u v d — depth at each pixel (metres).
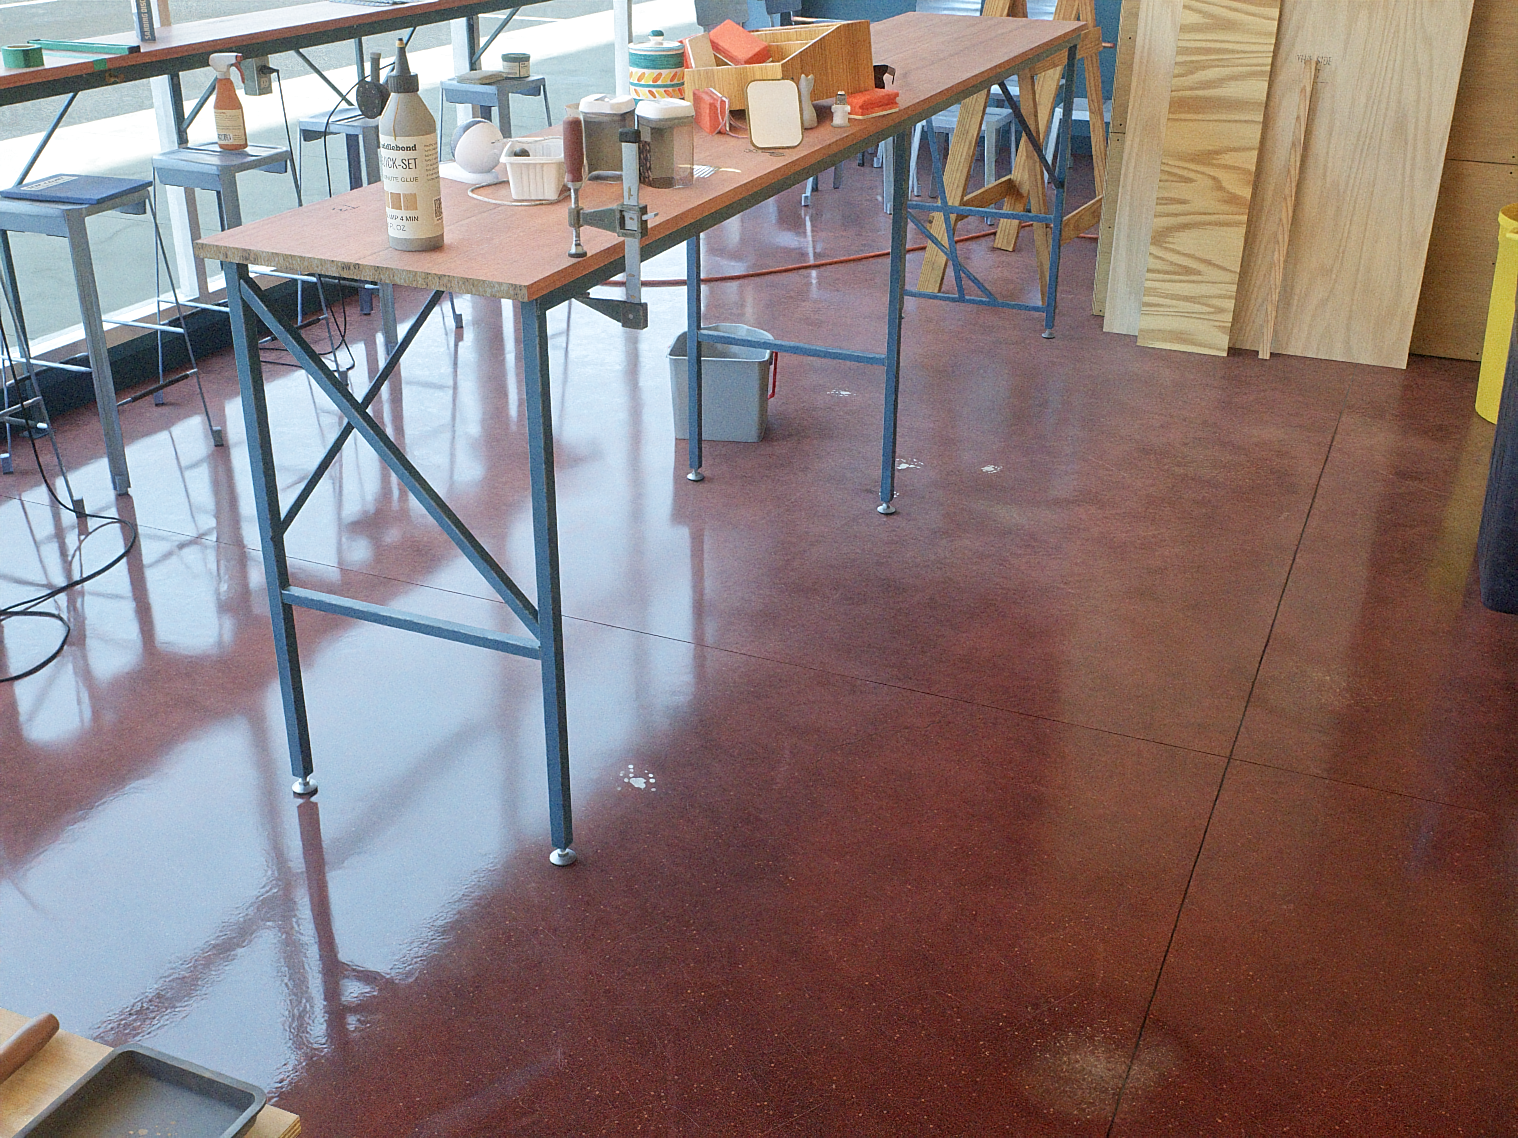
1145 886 2.835
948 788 3.113
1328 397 5.201
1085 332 5.824
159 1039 2.466
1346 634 3.707
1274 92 5.348
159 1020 2.504
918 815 3.029
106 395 4.319
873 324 5.894
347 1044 2.459
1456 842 2.963
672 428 4.896
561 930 2.712
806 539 4.163
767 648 3.624
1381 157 5.284
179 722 3.313
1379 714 3.380
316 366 2.661
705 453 4.709
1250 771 3.176
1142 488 4.493
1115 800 3.080
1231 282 5.505
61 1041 1.453
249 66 5.045
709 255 6.777
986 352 5.602
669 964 2.634
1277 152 5.405
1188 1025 2.512
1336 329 5.515
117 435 4.358
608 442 4.784
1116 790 3.111
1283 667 3.562
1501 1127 2.322
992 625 3.734
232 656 3.570
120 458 4.380
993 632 3.702
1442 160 5.215
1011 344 5.687
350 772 3.148
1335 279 5.463
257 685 3.454
